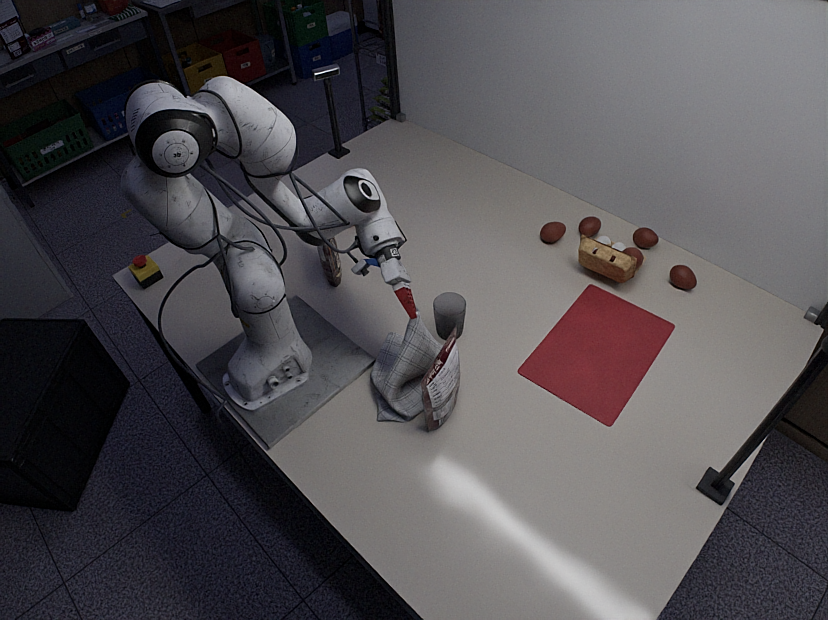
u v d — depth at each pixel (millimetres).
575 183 1699
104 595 1695
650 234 1501
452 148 1962
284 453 1180
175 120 749
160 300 1526
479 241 1609
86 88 3460
